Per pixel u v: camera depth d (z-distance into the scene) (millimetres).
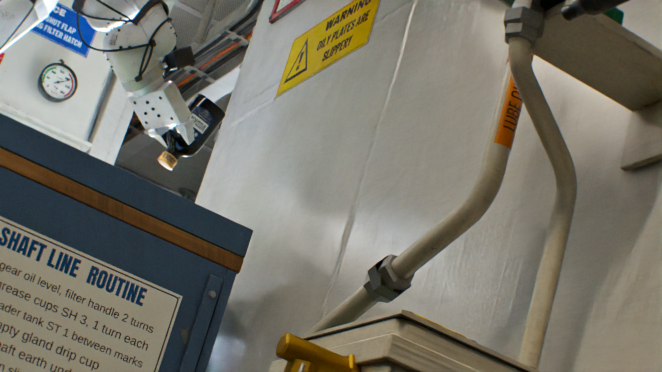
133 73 2353
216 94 4894
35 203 2075
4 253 2034
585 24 1352
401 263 1564
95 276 2096
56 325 2050
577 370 1395
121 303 2108
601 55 1397
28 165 2082
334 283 2000
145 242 2149
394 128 2045
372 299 1600
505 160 1488
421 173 1903
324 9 2542
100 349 2076
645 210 1408
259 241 2333
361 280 1926
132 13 2387
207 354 2160
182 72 4598
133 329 2108
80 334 2065
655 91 1431
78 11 2392
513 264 1592
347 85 2282
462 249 1713
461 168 1806
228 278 2205
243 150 2605
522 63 1347
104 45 2349
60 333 2051
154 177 6117
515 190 1659
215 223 2214
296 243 2188
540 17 1351
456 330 1642
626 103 1472
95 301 2088
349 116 2217
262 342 2140
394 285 1577
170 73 4632
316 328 1684
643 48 1364
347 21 2405
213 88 4855
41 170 2091
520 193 1646
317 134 2307
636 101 1462
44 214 2079
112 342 2087
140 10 2348
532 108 1369
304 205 2225
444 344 1129
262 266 2273
